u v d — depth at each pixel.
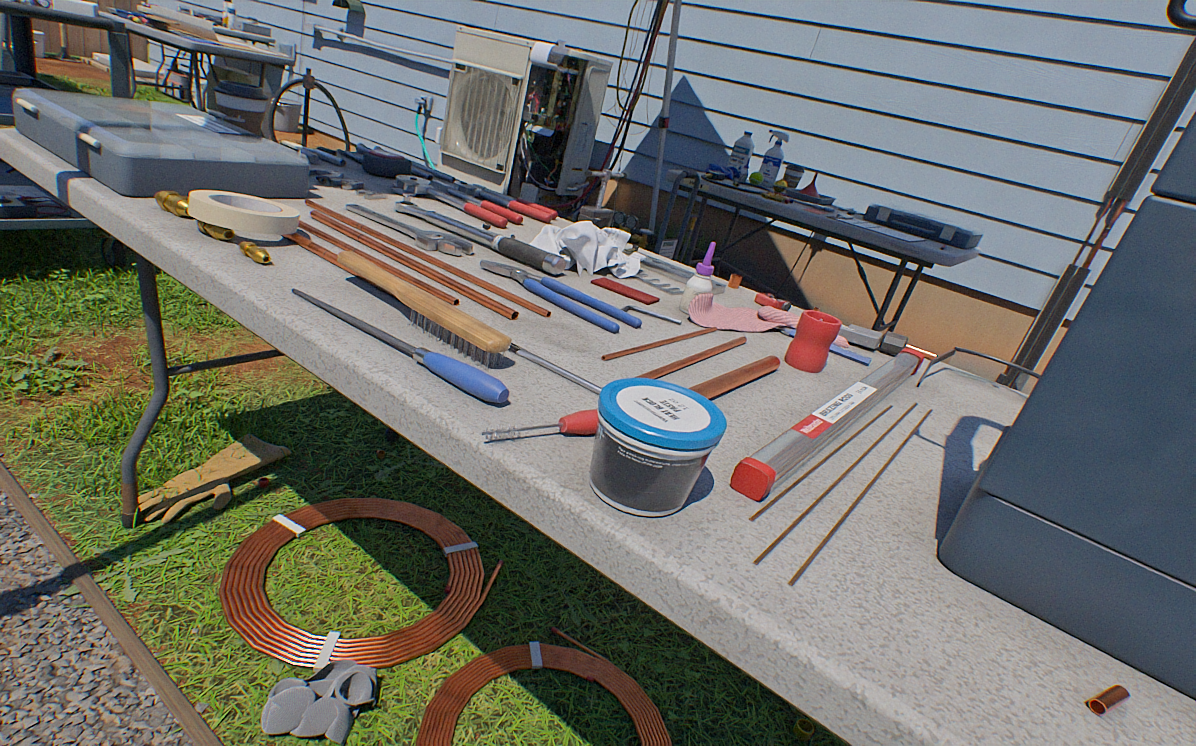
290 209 0.873
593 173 1.151
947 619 0.443
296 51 5.843
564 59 3.673
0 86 2.349
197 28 3.903
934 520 0.561
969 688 0.388
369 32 5.262
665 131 3.713
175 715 0.972
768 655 0.400
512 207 1.328
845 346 0.930
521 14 4.376
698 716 1.176
